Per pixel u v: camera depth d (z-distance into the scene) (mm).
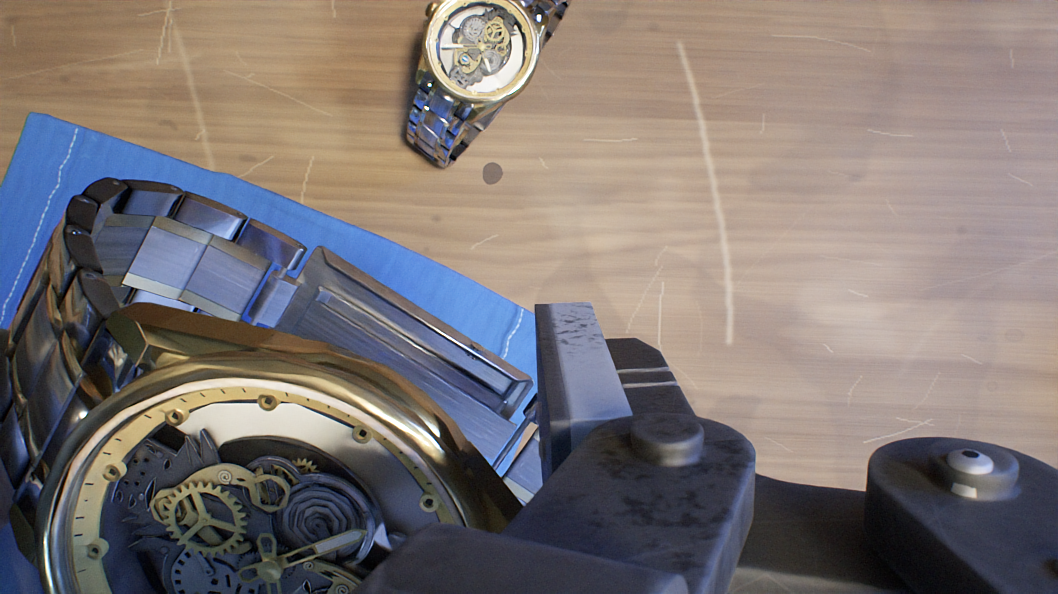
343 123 352
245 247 117
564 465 54
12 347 88
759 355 355
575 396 67
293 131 352
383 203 352
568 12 351
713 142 353
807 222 354
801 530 54
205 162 352
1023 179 354
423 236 353
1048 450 356
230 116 351
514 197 353
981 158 354
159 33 350
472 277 353
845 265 354
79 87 351
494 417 126
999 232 354
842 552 52
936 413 356
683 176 353
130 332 72
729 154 353
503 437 126
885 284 354
